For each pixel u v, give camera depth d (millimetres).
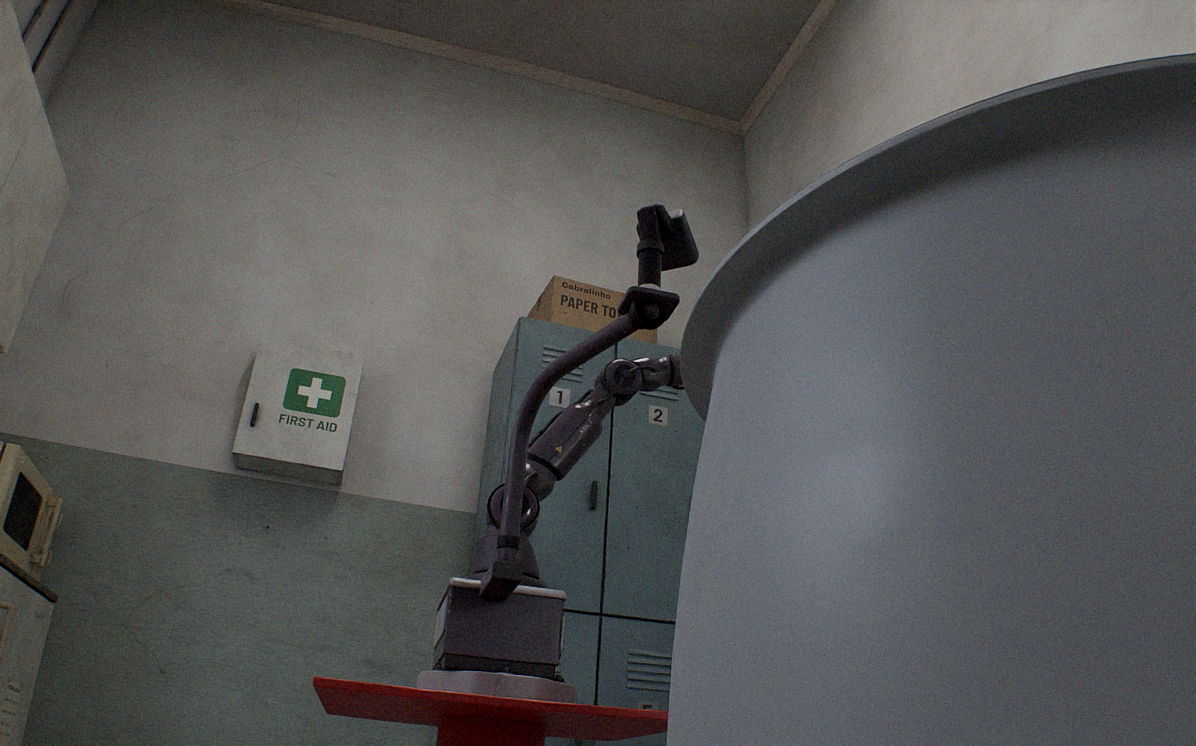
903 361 298
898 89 2547
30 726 2067
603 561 2361
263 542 2463
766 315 390
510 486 1177
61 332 2510
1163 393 235
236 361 2654
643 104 3629
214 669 2281
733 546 344
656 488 2482
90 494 2356
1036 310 271
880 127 2619
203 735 2203
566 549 2326
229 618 2348
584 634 2246
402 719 1366
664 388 2624
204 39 3104
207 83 3030
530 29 3321
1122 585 218
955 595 247
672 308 1040
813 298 356
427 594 2552
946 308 295
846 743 256
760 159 3522
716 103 3633
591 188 3365
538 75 3514
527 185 3276
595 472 2444
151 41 3029
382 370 2796
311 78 3178
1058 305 267
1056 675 219
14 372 2416
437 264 3018
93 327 2549
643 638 2290
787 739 277
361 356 2645
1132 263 260
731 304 429
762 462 343
